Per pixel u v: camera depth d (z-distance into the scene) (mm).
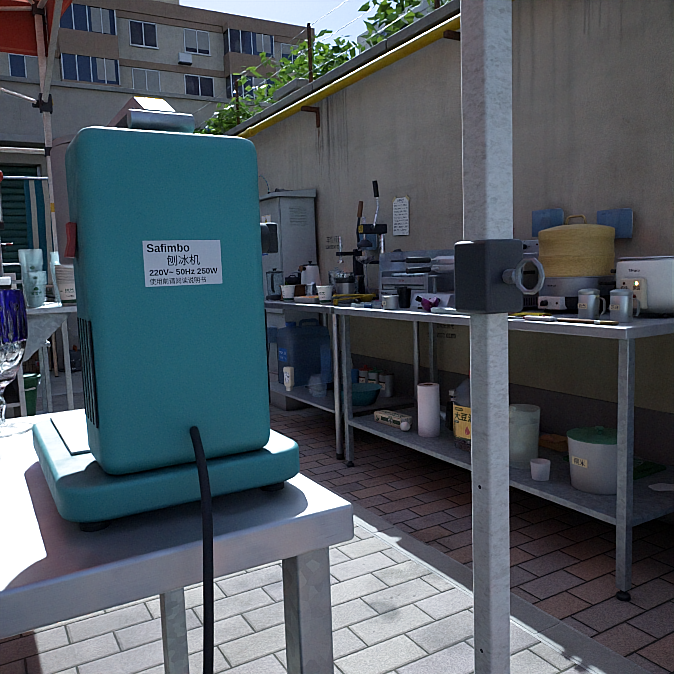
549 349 2784
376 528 2413
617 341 2486
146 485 479
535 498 2664
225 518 498
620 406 1795
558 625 1732
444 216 3315
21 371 2435
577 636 1675
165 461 492
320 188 4431
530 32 2725
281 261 4381
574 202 2605
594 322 1849
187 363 493
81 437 594
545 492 2069
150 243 471
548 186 2713
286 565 537
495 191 510
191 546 454
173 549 448
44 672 1610
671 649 1609
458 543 2263
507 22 502
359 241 3791
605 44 2420
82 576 418
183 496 494
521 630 1716
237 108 5881
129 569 432
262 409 528
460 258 530
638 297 1956
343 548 2257
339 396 3268
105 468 476
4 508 537
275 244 560
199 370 498
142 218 467
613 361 2509
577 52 2531
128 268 465
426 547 2235
